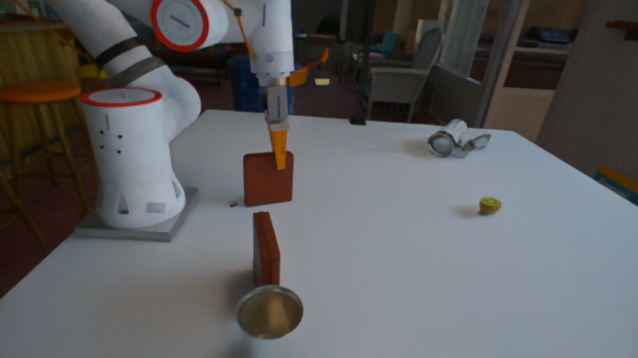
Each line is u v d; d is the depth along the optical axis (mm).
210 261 537
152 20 450
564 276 572
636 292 550
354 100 4773
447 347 429
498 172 957
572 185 916
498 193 837
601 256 632
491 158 1054
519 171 976
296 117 1287
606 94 1779
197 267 522
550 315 491
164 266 519
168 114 593
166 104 600
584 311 503
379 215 700
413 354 416
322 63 623
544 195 847
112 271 501
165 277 498
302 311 359
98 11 582
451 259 589
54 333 404
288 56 586
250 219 650
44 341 393
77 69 2147
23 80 2156
